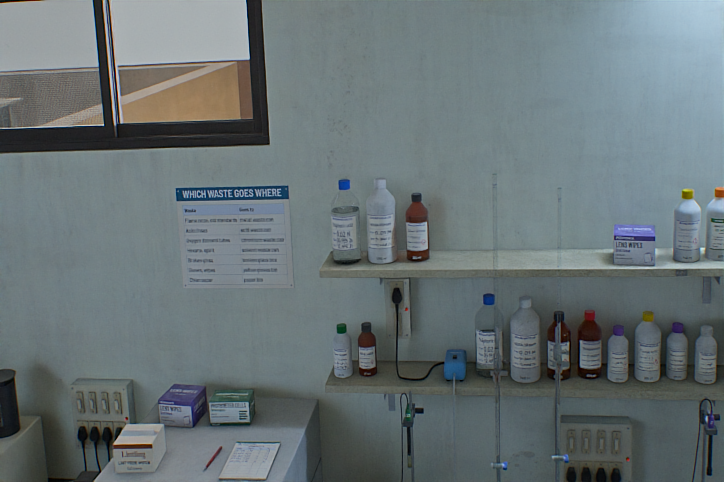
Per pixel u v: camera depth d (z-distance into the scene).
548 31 2.831
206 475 2.712
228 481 2.672
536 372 2.899
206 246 3.164
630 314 2.961
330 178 3.043
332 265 2.937
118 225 3.209
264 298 3.169
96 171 3.183
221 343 3.231
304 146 3.037
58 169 3.206
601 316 2.978
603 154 2.876
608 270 2.744
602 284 2.957
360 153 3.009
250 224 3.120
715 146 2.813
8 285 3.331
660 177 2.860
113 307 3.276
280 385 3.224
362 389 2.957
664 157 2.846
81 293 3.287
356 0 2.913
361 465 3.231
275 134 3.046
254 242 3.131
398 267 2.876
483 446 3.138
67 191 3.217
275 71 3.004
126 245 3.219
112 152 3.159
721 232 2.724
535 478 3.128
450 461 3.170
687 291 2.915
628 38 2.794
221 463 2.774
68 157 3.191
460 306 3.054
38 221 3.260
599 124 2.860
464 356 2.970
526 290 3.004
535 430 3.094
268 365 3.216
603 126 2.859
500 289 3.019
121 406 3.279
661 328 2.952
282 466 2.735
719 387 2.790
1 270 3.324
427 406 3.144
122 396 3.270
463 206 2.985
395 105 2.958
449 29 2.881
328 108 2.998
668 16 2.762
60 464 3.444
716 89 2.780
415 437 3.174
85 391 3.292
